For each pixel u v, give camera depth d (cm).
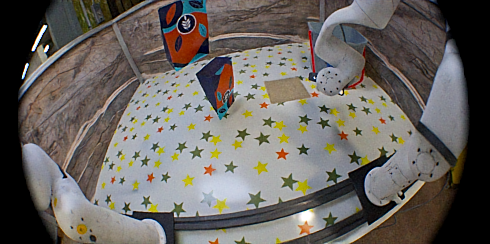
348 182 35.6
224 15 92.6
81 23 50.8
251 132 59.5
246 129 60.9
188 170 52.0
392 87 55.2
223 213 40.2
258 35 107.4
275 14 96.1
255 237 34.1
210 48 109.4
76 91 45.7
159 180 50.2
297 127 57.5
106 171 55.1
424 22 20.3
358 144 46.8
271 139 55.8
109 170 55.4
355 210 32.3
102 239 14.0
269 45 114.6
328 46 30.8
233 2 86.4
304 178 43.6
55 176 12.7
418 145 11.6
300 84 74.9
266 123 61.4
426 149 9.9
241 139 58.0
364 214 27.8
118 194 46.3
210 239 34.8
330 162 45.2
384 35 48.8
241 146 55.9
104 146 63.4
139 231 24.9
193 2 31.7
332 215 33.7
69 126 39.8
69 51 37.2
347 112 57.8
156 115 77.3
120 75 86.5
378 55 59.0
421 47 28.1
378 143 44.5
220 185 46.7
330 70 32.6
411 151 13.2
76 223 9.7
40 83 20.6
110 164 58.0
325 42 30.8
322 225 32.5
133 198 45.2
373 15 16.5
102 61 66.6
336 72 32.0
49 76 26.0
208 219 35.9
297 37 111.4
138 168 54.9
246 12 93.1
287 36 110.2
